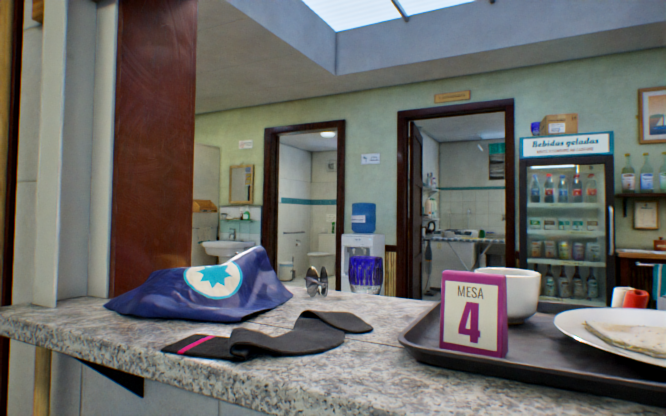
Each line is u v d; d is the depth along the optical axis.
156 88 0.725
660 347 0.374
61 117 0.591
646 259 2.668
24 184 0.774
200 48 3.146
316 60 3.406
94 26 0.686
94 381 0.652
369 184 4.060
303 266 7.859
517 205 3.424
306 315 0.518
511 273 0.560
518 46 3.036
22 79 0.793
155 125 0.722
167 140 0.745
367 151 4.084
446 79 3.743
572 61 3.277
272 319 0.532
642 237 3.020
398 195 3.898
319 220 8.019
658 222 2.957
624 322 0.478
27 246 0.761
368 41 3.579
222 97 4.458
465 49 3.187
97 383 0.648
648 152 3.023
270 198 4.618
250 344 0.379
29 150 0.771
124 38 0.670
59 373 0.697
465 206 6.734
